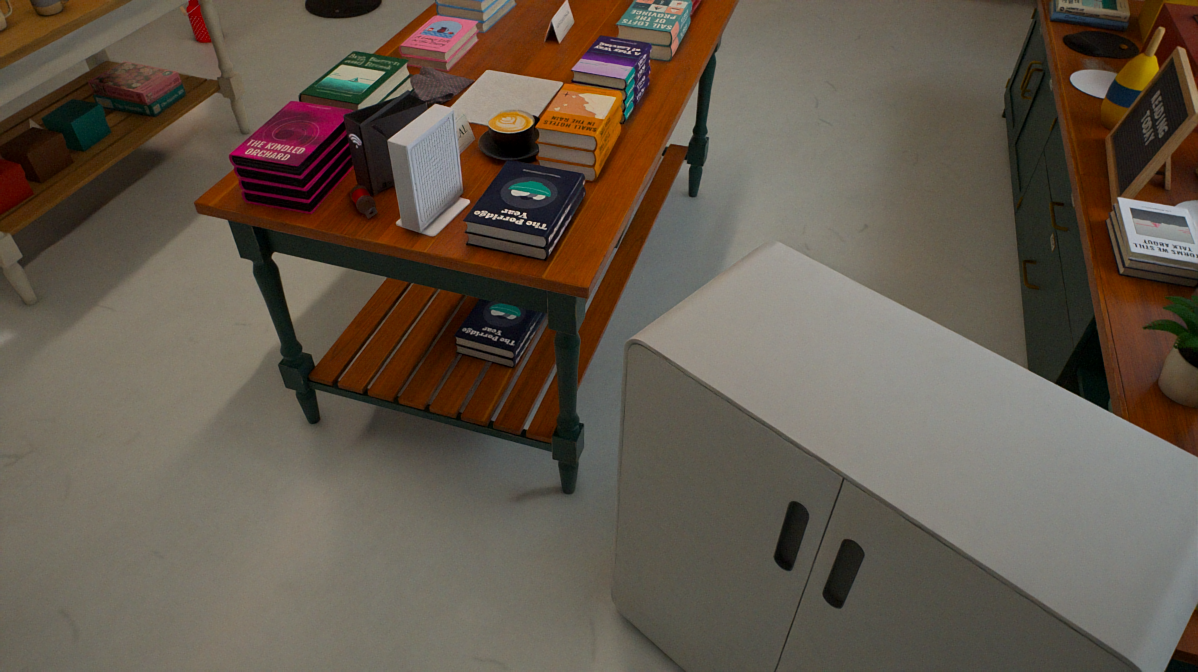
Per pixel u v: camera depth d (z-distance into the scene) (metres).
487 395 2.143
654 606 1.755
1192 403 1.652
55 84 3.810
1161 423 1.632
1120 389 1.698
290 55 4.059
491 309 2.297
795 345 1.309
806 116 3.661
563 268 1.634
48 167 2.819
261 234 1.879
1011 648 1.061
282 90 3.790
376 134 1.736
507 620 1.902
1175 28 2.593
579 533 2.074
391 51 2.350
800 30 4.340
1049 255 2.432
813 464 1.162
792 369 1.270
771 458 1.223
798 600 1.355
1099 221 2.137
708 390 1.252
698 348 1.302
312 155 1.737
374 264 1.832
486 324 2.251
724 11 2.586
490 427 2.088
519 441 2.078
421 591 1.953
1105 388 2.021
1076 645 0.981
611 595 1.891
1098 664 0.972
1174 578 1.014
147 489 2.159
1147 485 1.116
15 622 1.886
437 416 2.118
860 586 1.221
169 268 2.832
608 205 1.797
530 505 2.135
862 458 1.144
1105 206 2.187
